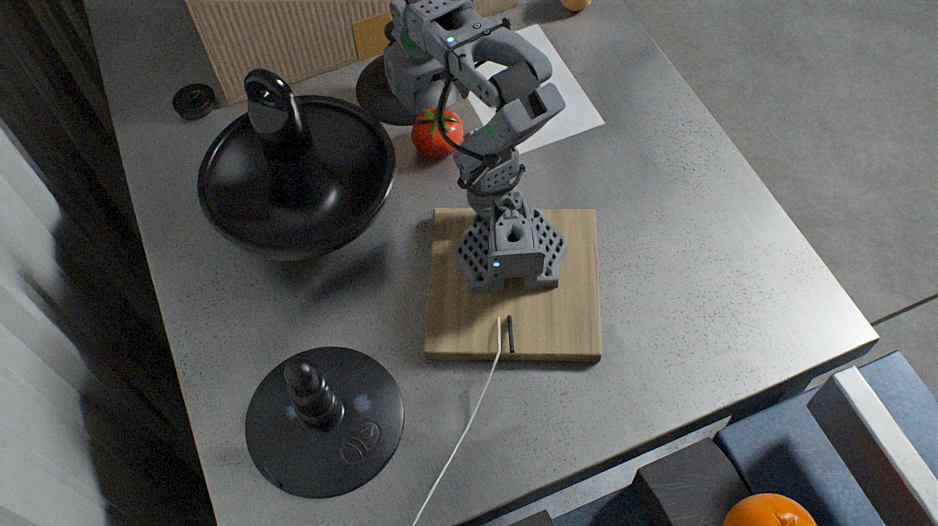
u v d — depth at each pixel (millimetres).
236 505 750
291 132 779
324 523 739
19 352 770
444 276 844
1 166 904
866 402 667
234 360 825
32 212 969
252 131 904
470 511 739
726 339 813
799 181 1659
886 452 646
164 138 977
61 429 801
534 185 918
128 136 981
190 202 927
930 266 1547
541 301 825
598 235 881
